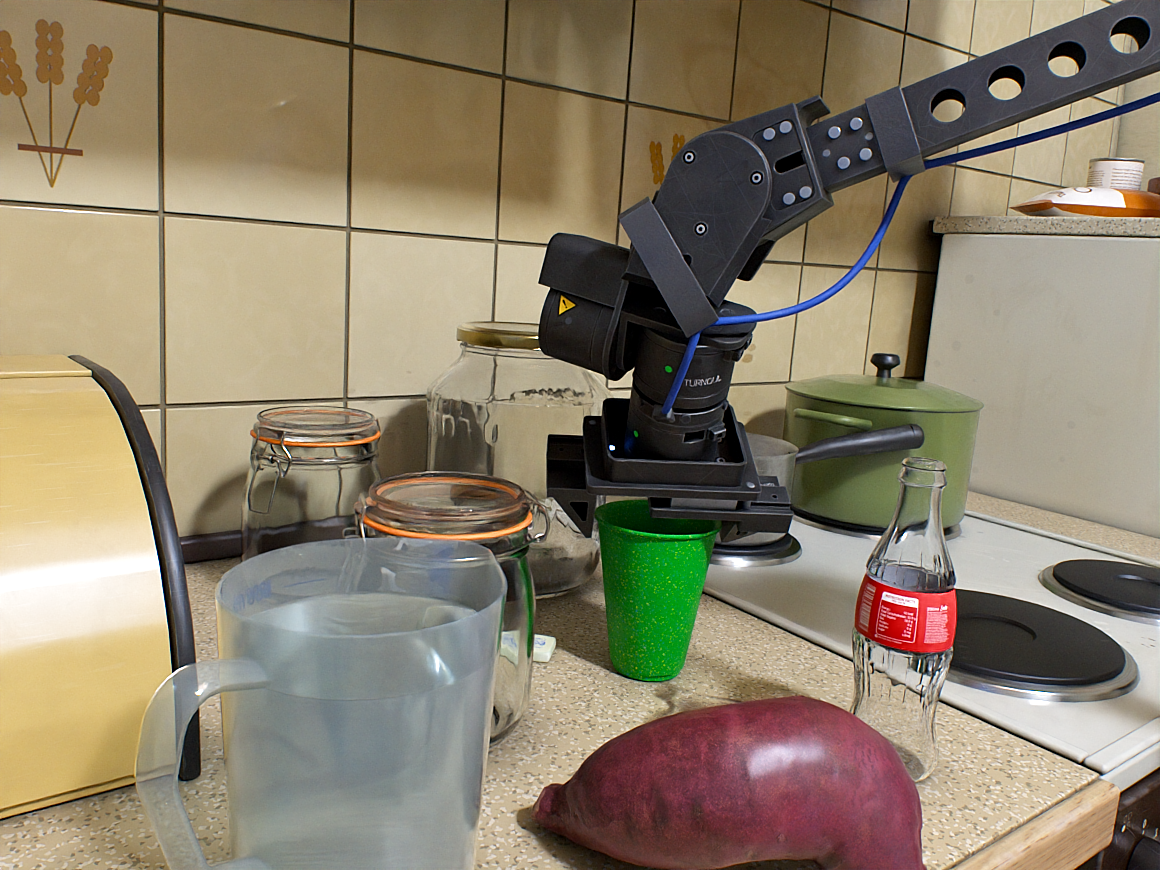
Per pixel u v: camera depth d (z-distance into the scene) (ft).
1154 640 2.464
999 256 3.974
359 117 2.658
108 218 2.327
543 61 2.982
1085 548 3.325
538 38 2.958
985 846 1.516
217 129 2.441
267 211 2.550
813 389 3.370
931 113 1.505
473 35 2.824
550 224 3.101
